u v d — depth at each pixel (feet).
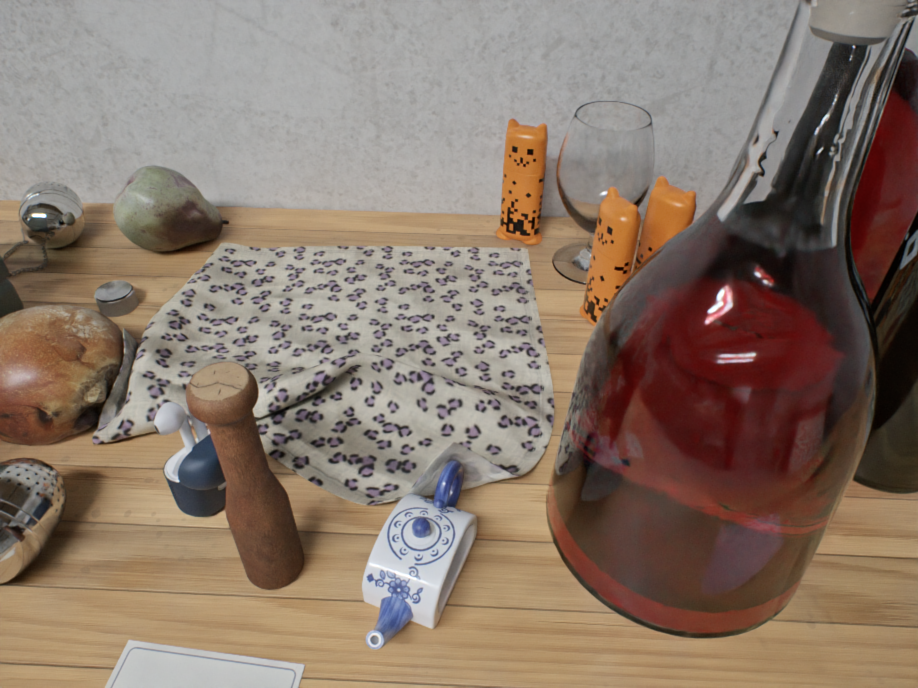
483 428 1.440
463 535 1.142
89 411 1.420
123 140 2.045
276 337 1.677
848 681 1.069
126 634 1.115
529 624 1.134
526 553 1.235
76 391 1.373
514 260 1.941
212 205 1.964
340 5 1.770
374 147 2.024
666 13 1.748
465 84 1.890
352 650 1.099
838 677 1.073
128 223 1.818
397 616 1.087
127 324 1.717
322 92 1.923
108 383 1.447
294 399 1.459
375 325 1.716
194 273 1.831
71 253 1.956
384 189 2.114
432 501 1.216
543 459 1.400
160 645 1.099
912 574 1.210
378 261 1.931
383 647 1.103
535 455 1.396
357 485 1.339
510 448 1.415
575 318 1.750
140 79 1.921
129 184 1.816
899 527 1.283
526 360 1.621
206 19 1.807
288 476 1.361
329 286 1.839
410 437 1.436
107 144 2.056
